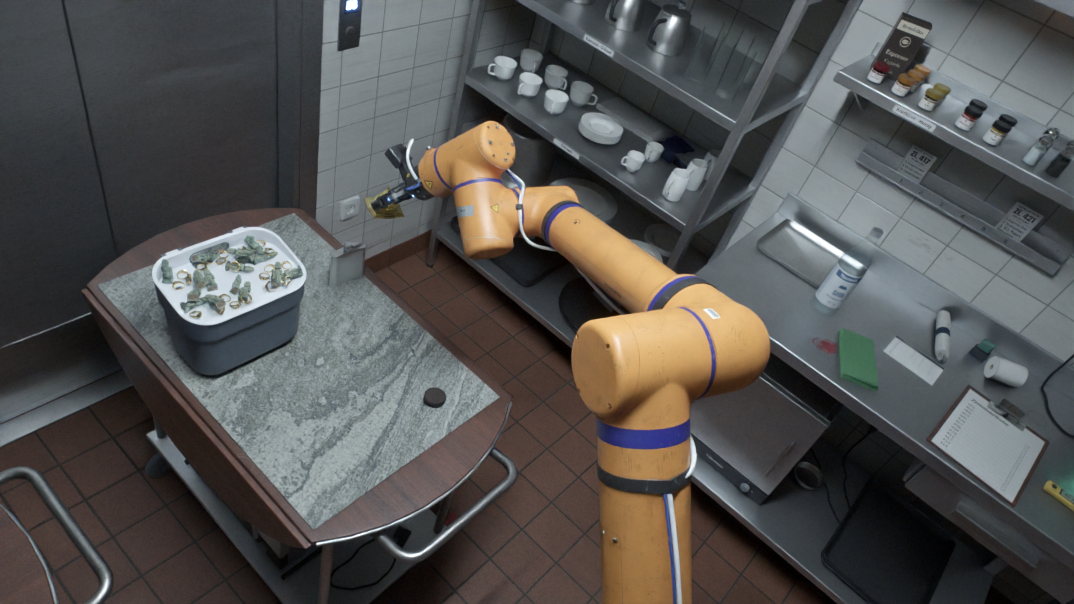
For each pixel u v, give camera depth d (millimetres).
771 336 1934
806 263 2218
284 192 2380
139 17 1730
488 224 1385
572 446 2597
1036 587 2380
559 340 2966
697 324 974
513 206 1414
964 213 2033
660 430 946
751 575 2399
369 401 1592
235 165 2211
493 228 1387
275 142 2274
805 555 2264
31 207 1816
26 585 1180
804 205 2334
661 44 2090
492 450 1622
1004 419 1913
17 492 2025
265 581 1875
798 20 1704
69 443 2160
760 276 2119
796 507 2390
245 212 1931
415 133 2640
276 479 1410
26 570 1196
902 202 2155
